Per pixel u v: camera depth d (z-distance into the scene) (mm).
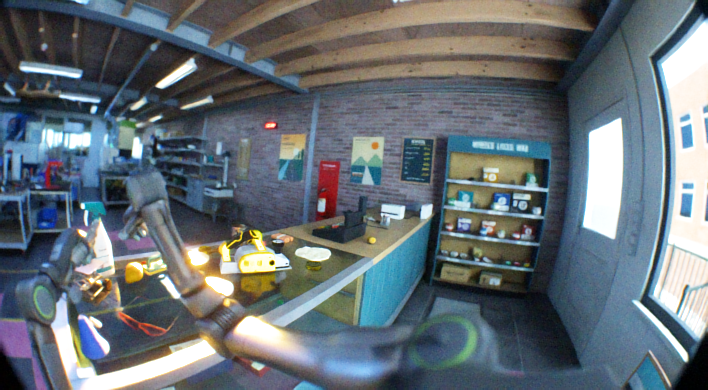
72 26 1130
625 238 894
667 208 478
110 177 3727
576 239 1772
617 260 928
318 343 281
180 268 365
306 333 311
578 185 1902
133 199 329
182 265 370
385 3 1810
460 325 201
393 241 1488
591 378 62
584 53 1323
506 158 2618
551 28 1462
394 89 3383
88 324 213
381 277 1418
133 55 2470
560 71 2025
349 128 3728
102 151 3920
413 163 3213
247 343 311
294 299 694
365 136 3592
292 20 2181
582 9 1011
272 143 4542
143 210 342
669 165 478
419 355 188
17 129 1875
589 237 1490
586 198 1684
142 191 341
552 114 2310
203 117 5978
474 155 2822
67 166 2009
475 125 2833
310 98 4063
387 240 1503
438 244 2783
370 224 1950
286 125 4379
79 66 2072
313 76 3777
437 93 3035
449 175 2976
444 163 3029
